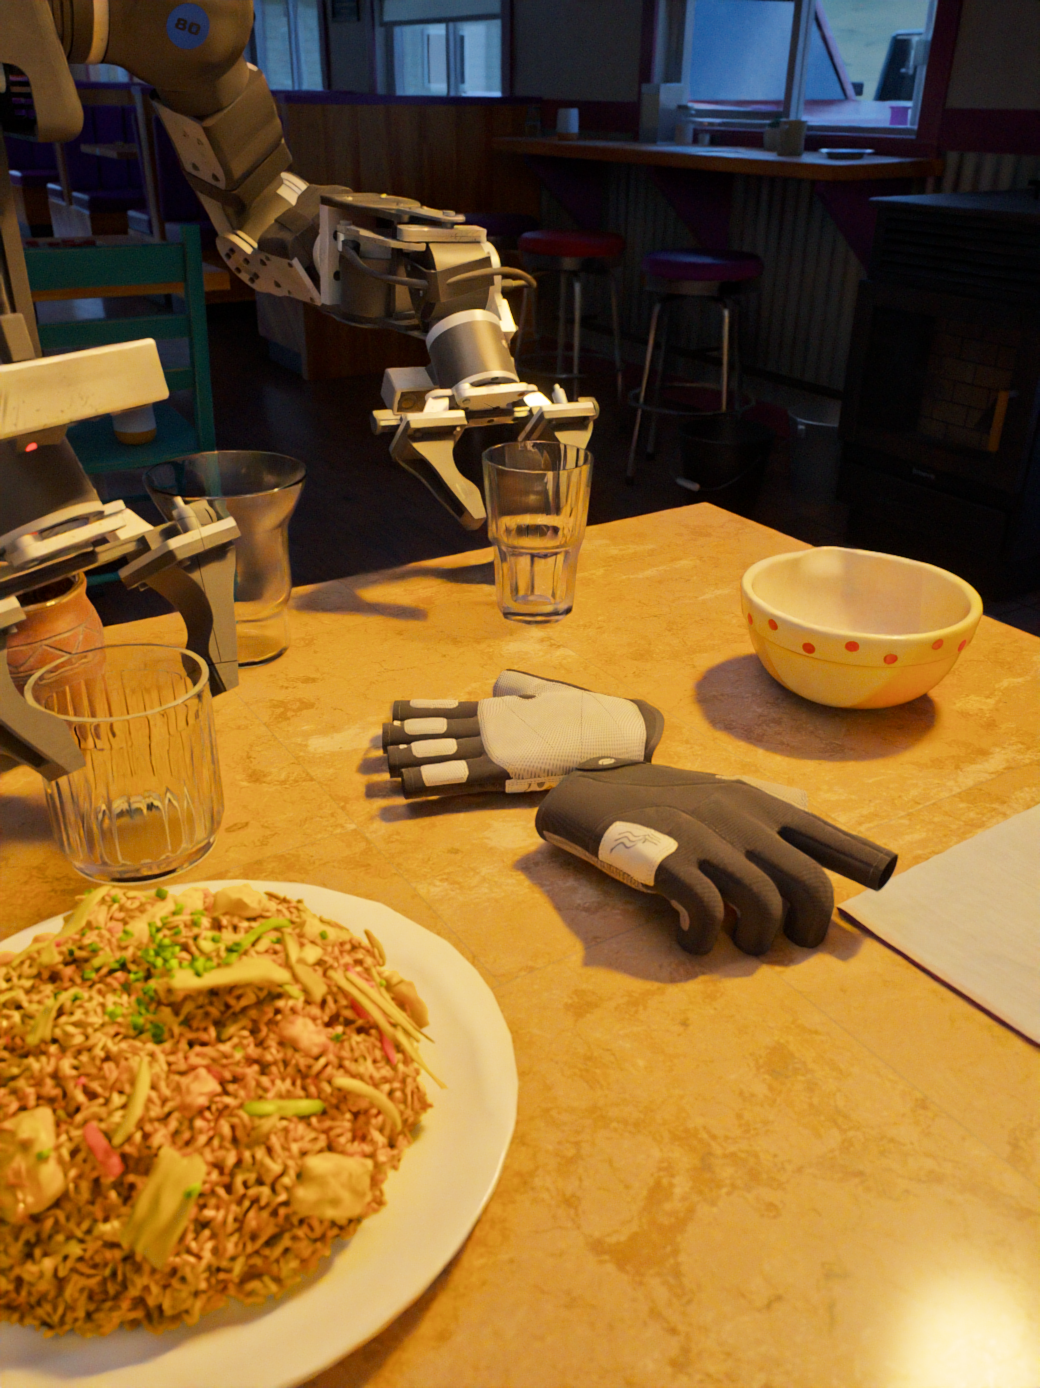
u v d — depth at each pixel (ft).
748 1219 1.276
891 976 1.626
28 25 2.347
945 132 11.232
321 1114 1.222
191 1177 1.119
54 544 1.644
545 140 14.558
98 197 24.247
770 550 3.126
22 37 2.348
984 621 2.719
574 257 12.473
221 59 2.633
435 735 2.080
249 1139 1.152
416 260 2.834
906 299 9.191
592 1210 1.283
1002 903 1.761
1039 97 10.445
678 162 12.327
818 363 13.266
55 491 1.644
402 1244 1.203
